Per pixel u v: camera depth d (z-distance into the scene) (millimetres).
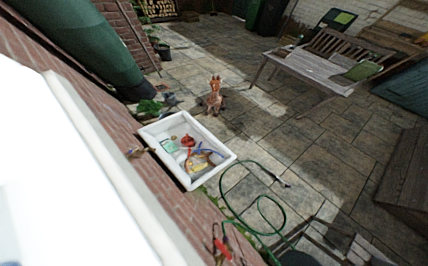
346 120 2017
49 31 811
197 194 965
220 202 1186
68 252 193
